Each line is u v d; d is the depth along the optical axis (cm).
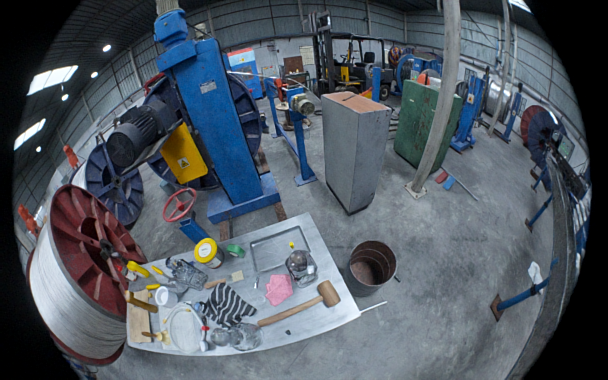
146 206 239.1
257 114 174.1
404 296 110.1
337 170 167.8
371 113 101.6
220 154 144.1
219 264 67.4
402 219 166.2
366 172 140.3
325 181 224.7
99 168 133.8
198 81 95.8
